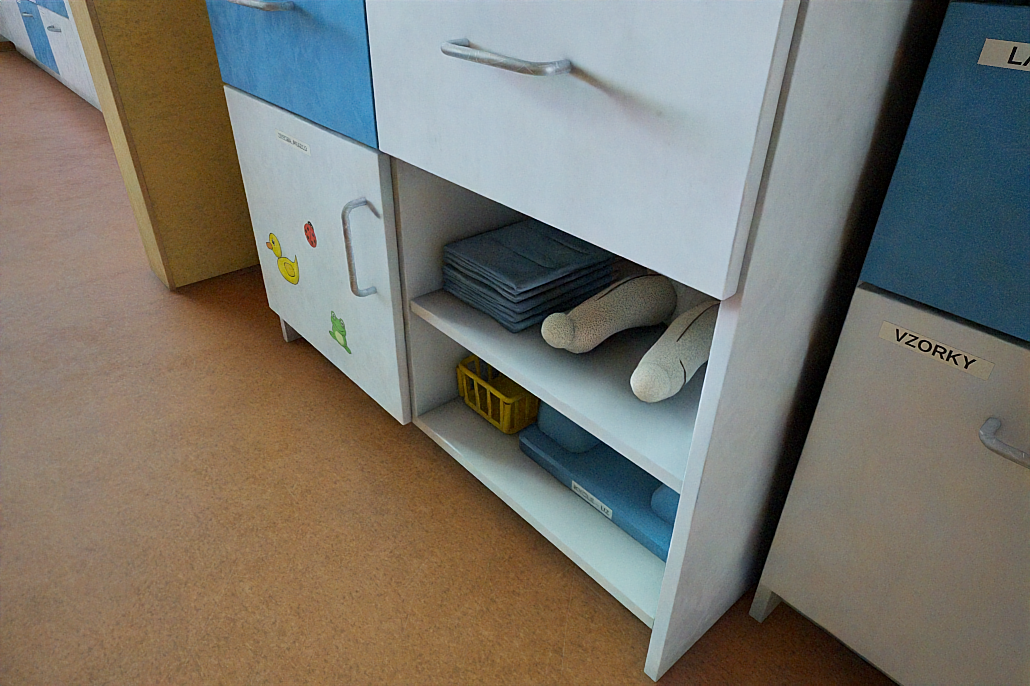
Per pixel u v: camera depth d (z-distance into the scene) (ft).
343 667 2.546
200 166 4.819
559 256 2.855
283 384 4.056
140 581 2.855
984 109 1.518
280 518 3.164
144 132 4.490
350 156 2.763
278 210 3.582
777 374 2.009
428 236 2.883
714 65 1.411
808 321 1.997
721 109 1.434
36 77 11.121
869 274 1.845
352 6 2.365
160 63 4.386
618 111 1.643
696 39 1.421
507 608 2.775
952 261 1.677
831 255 1.899
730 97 1.408
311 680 2.501
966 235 1.633
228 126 4.833
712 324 2.365
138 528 3.097
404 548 3.028
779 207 1.554
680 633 2.464
